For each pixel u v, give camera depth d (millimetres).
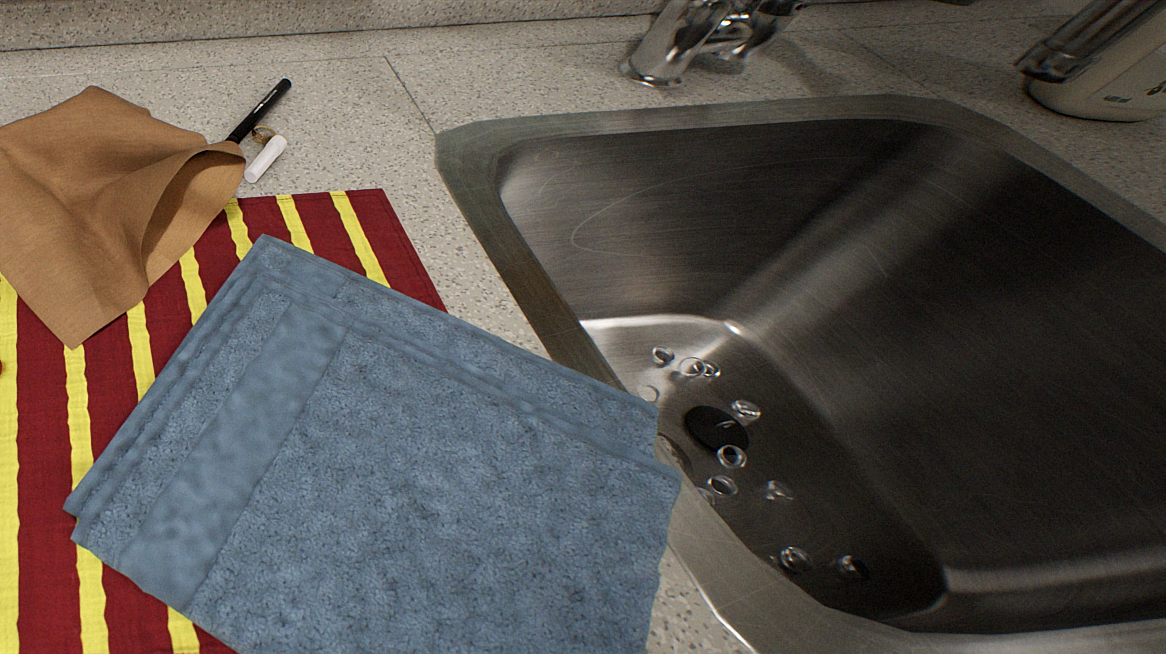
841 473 591
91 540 316
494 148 513
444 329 395
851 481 586
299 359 373
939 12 642
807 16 639
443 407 354
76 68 592
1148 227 454
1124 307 456
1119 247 458
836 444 606
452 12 620
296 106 553
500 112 546
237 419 350
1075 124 530
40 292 407
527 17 632
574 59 595
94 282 415
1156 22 483
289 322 390
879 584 532
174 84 575
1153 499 445
